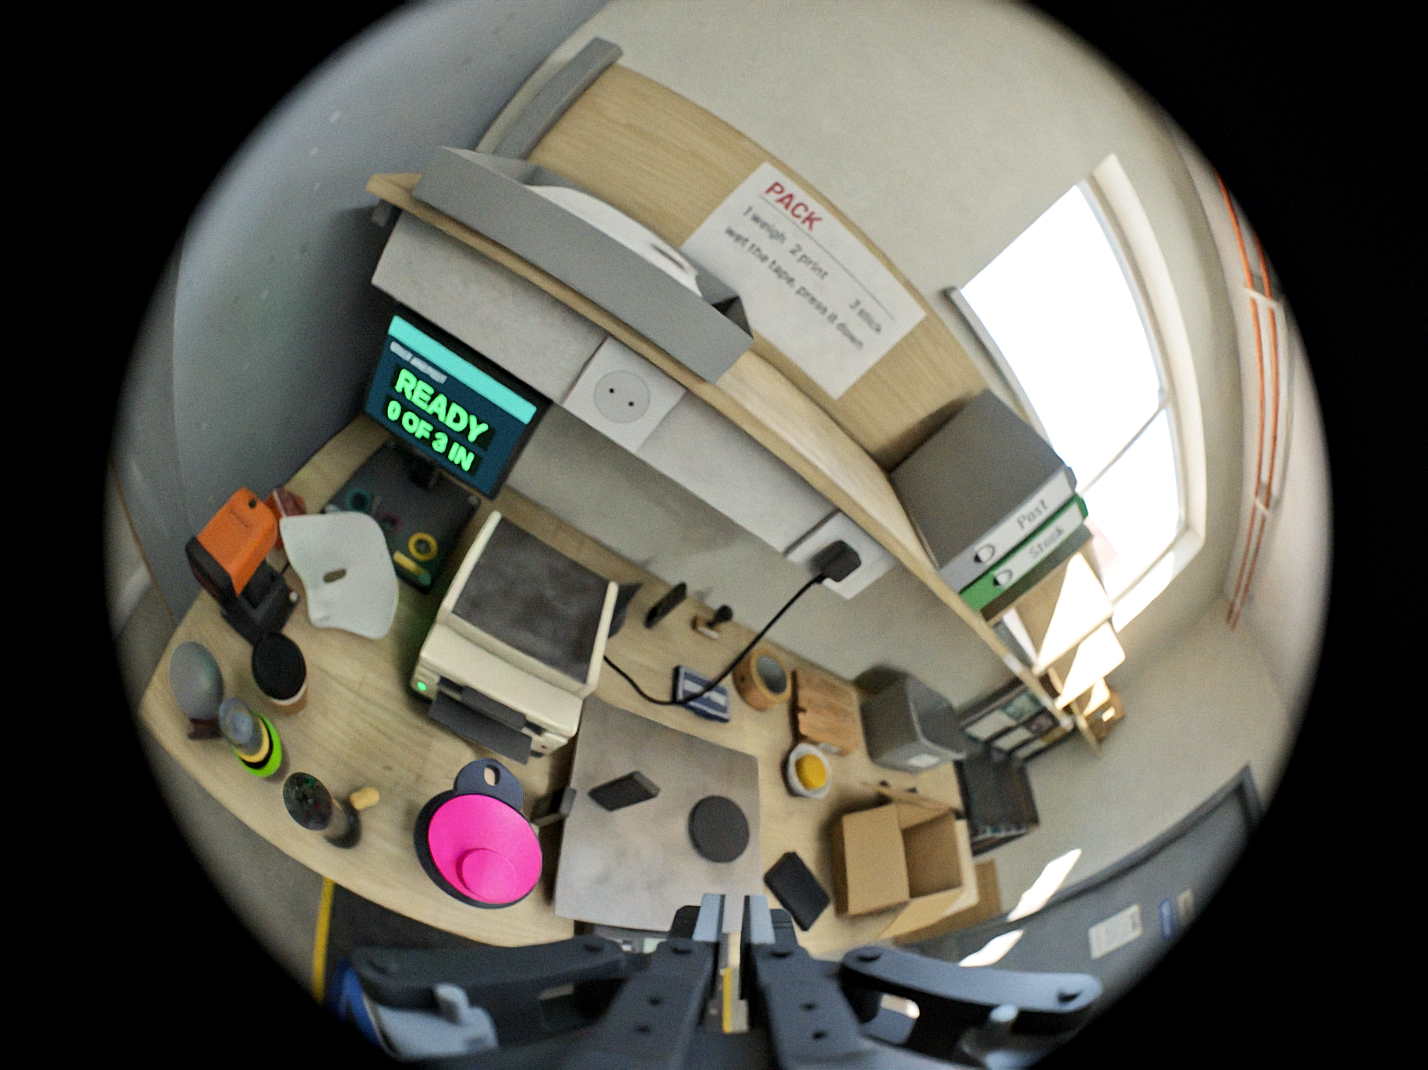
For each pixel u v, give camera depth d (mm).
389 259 276
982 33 201
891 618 964
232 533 197
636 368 364
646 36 283
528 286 319
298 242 199
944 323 529
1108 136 251
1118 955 532
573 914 318
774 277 507
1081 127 266
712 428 410
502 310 330
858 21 246
